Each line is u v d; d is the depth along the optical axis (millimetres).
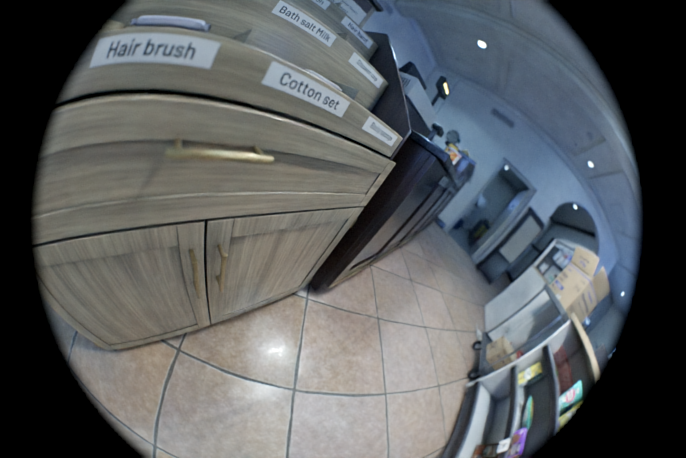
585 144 755
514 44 707
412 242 2109
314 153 279
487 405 501
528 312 949
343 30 336
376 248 948
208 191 205
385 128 372
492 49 1226
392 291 1231
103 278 118
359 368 677
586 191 1202
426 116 719
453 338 1114
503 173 4918
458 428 412
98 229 92
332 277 826
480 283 2456
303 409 436
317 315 816
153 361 278
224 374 413
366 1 342
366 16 407
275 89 179
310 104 226
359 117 302
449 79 2881
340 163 339
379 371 699
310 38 237
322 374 590
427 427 461
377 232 661
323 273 862
